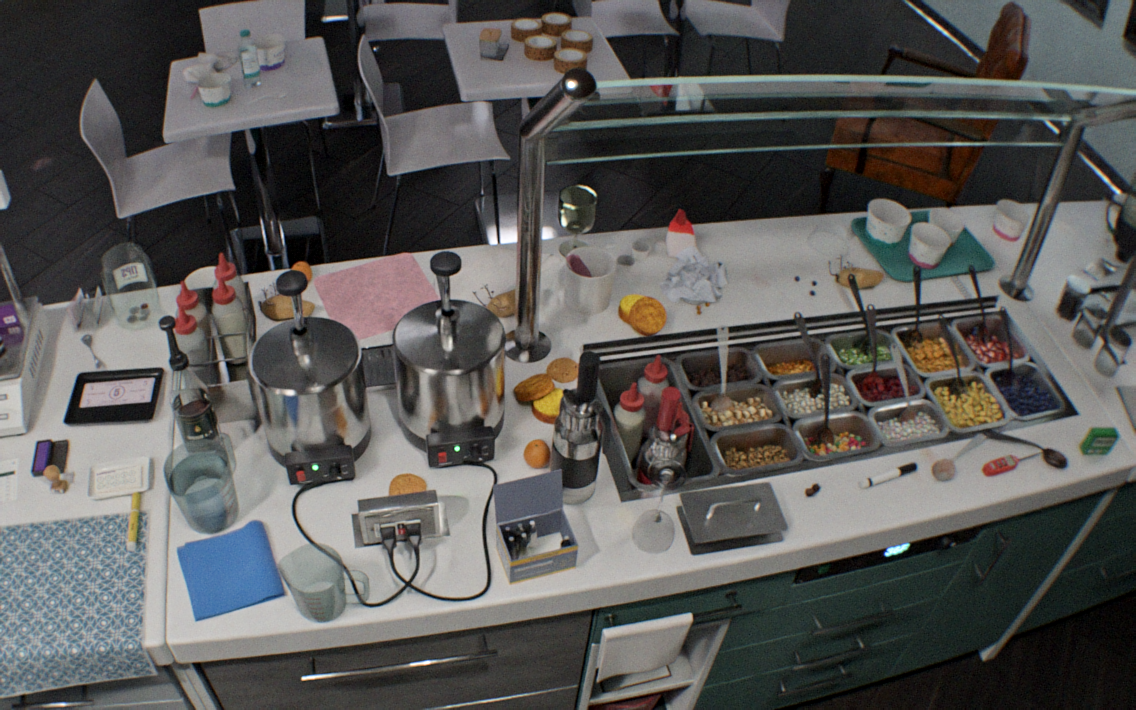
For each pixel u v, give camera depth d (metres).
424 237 3.664
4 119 4.641
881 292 2.028
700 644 1.880
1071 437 1.694
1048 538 1.813
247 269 3.514
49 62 5.136
